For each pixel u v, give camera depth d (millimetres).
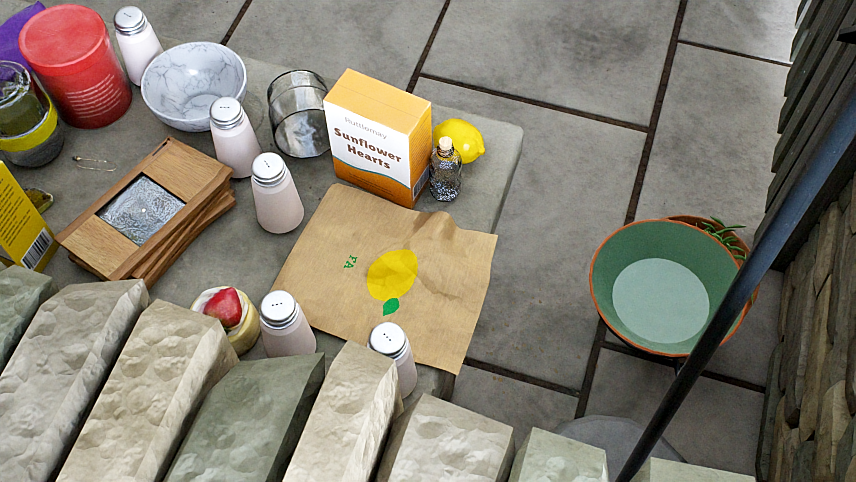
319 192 1131
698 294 1250
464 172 1145
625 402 1805
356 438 643
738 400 1806
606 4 2375
